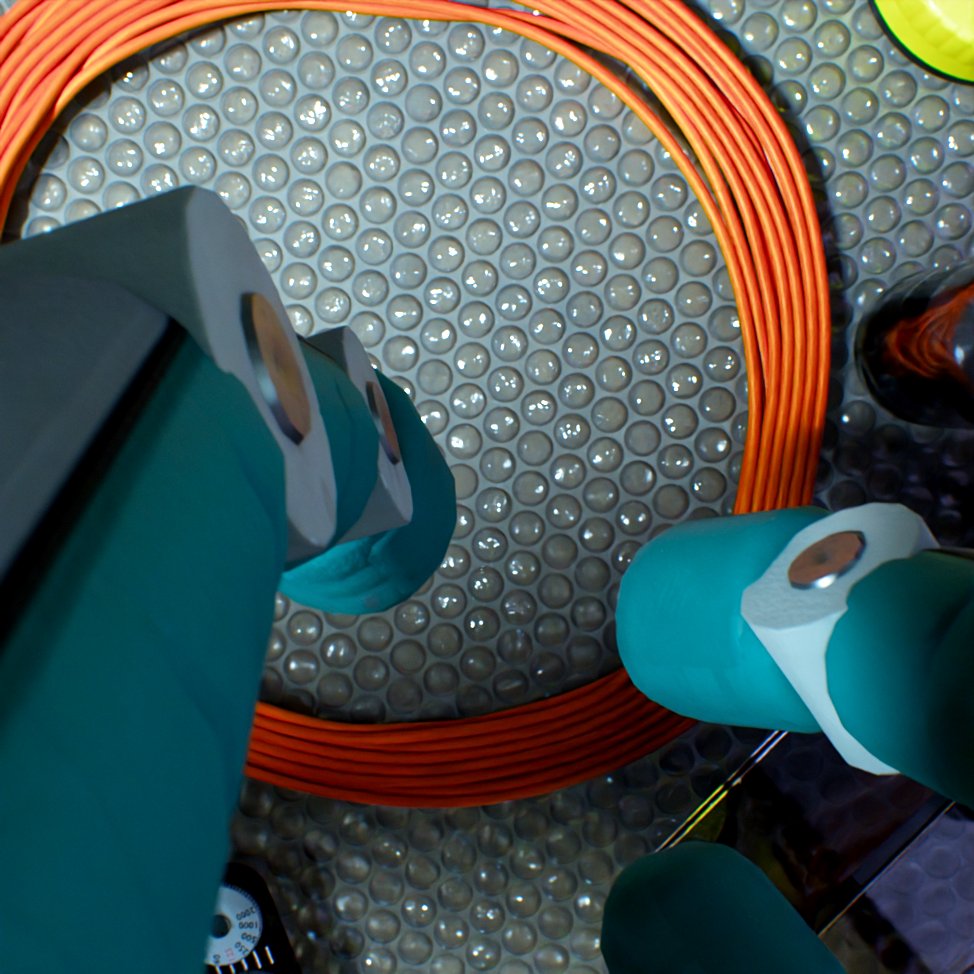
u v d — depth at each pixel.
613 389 0.284
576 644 0.289
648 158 0.280
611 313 0.283
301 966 0.295
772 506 0.275
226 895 0.270
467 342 0.283
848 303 0.284
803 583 0.087
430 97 0.278
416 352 0.282
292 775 0.280
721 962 0.109
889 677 0.075
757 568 0.094
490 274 0.281
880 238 0.283
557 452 0.285
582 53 0.266
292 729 0.277
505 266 0.281
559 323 0.283
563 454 0.285
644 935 0.113
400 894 0.294
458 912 0.294
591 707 0.278
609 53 0.272
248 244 0.054
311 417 0.056
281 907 0.293
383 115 0.278
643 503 0.287
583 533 0.287
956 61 0.263
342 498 0.068
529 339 0.283
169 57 0.275
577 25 0.268
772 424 0.273
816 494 0.288
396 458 0.083
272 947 0.273
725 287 0.283
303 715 0.280
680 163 0.268
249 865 0.292
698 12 0.277
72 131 0.276
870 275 0.283
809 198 0.269
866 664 0.078
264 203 0.279
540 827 0.293
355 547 0.088
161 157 0.277
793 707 0.092
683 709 0.106
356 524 0.081
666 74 0.266
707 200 0.268
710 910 0.112
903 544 0.084
